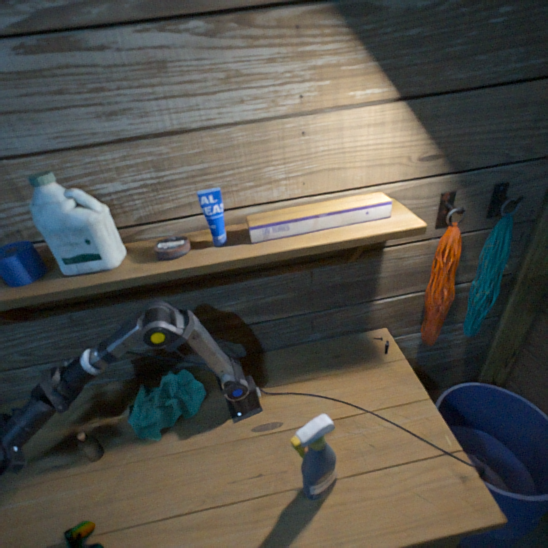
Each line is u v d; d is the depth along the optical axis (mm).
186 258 720
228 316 1001
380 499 713
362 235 718
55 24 575
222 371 810
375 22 648
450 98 750
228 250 729
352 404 902
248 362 1075
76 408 997
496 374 1385
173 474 805
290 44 646
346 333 1124
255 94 684
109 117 665
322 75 684
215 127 726
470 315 1092
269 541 674
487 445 1440
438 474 741
